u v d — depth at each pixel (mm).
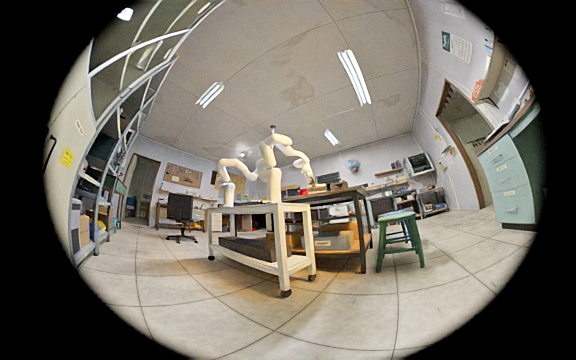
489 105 394
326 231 1245
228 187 1276
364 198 1347
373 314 199
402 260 645
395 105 2264
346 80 1797
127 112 690
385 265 660
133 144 2044
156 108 1725
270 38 1070
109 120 369
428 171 2314
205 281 499
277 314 279
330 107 2435
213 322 149
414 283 312
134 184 3132
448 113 2173
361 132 3285
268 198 883
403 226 1069
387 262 701
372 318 175
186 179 3282
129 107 652
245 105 2232
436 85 1146
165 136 2628
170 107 1836
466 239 433
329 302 362
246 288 512
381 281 458
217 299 333
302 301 393
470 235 443
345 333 124
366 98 2102
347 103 2320
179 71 1211
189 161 3533
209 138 3068
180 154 3313
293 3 568
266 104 2273
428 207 2007
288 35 1046
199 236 2140
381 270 601
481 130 1692
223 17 623
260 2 513
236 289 482
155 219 2124
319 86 1940
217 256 1094
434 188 2180
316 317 251
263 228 4694
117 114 357
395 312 164
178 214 1479
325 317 244
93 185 334
